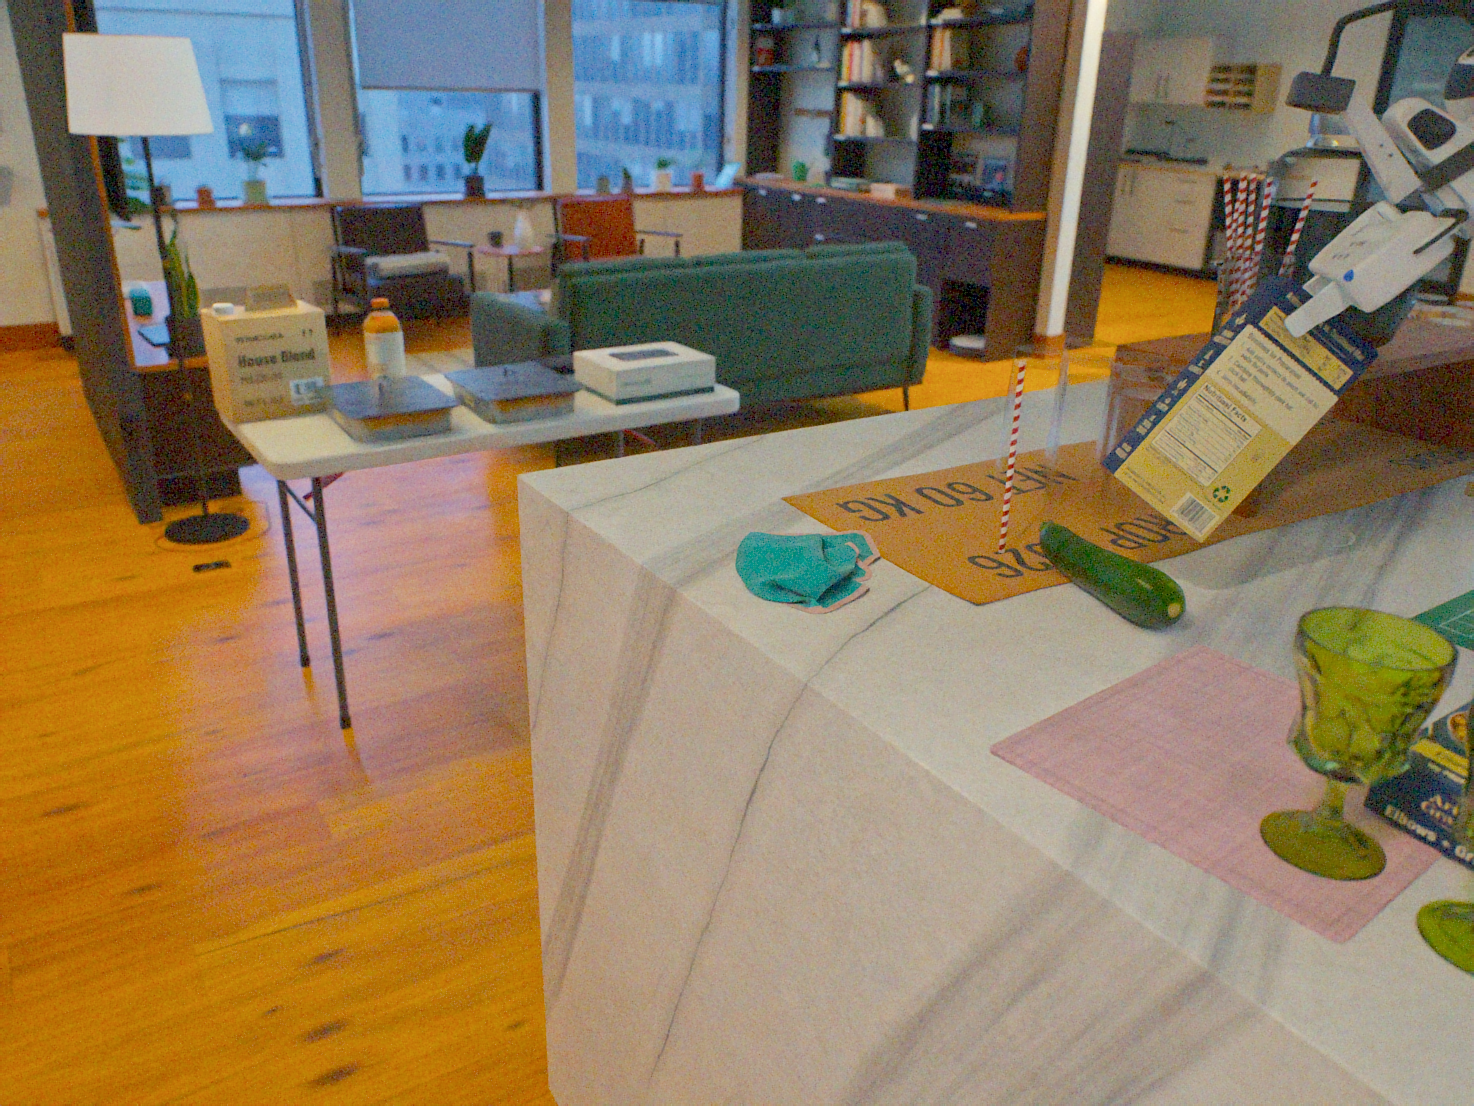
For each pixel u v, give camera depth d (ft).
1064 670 3.073
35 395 18.648
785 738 3.129
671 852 3.915
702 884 3.753
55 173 14.381
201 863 7.758
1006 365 22.231
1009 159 22.386
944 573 3.653
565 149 25.823
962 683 2.994
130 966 6.855
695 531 3.961
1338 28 2.952
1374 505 4.371
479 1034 6.429
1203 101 32.580
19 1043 6.297
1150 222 33.698
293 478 8.139
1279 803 2.500
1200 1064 2.096
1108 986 2.259
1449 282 28.944
